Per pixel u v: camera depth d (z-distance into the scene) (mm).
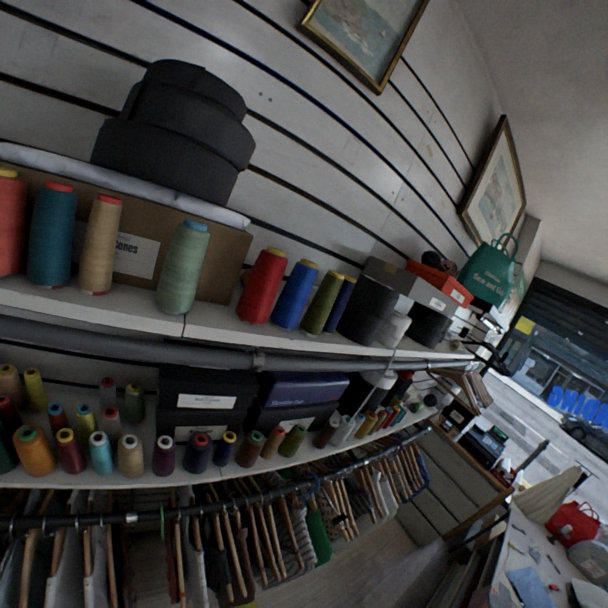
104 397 366
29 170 135
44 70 148
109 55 183
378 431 781
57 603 156
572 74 312
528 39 309
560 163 641
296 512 562
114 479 288
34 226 130
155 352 230
